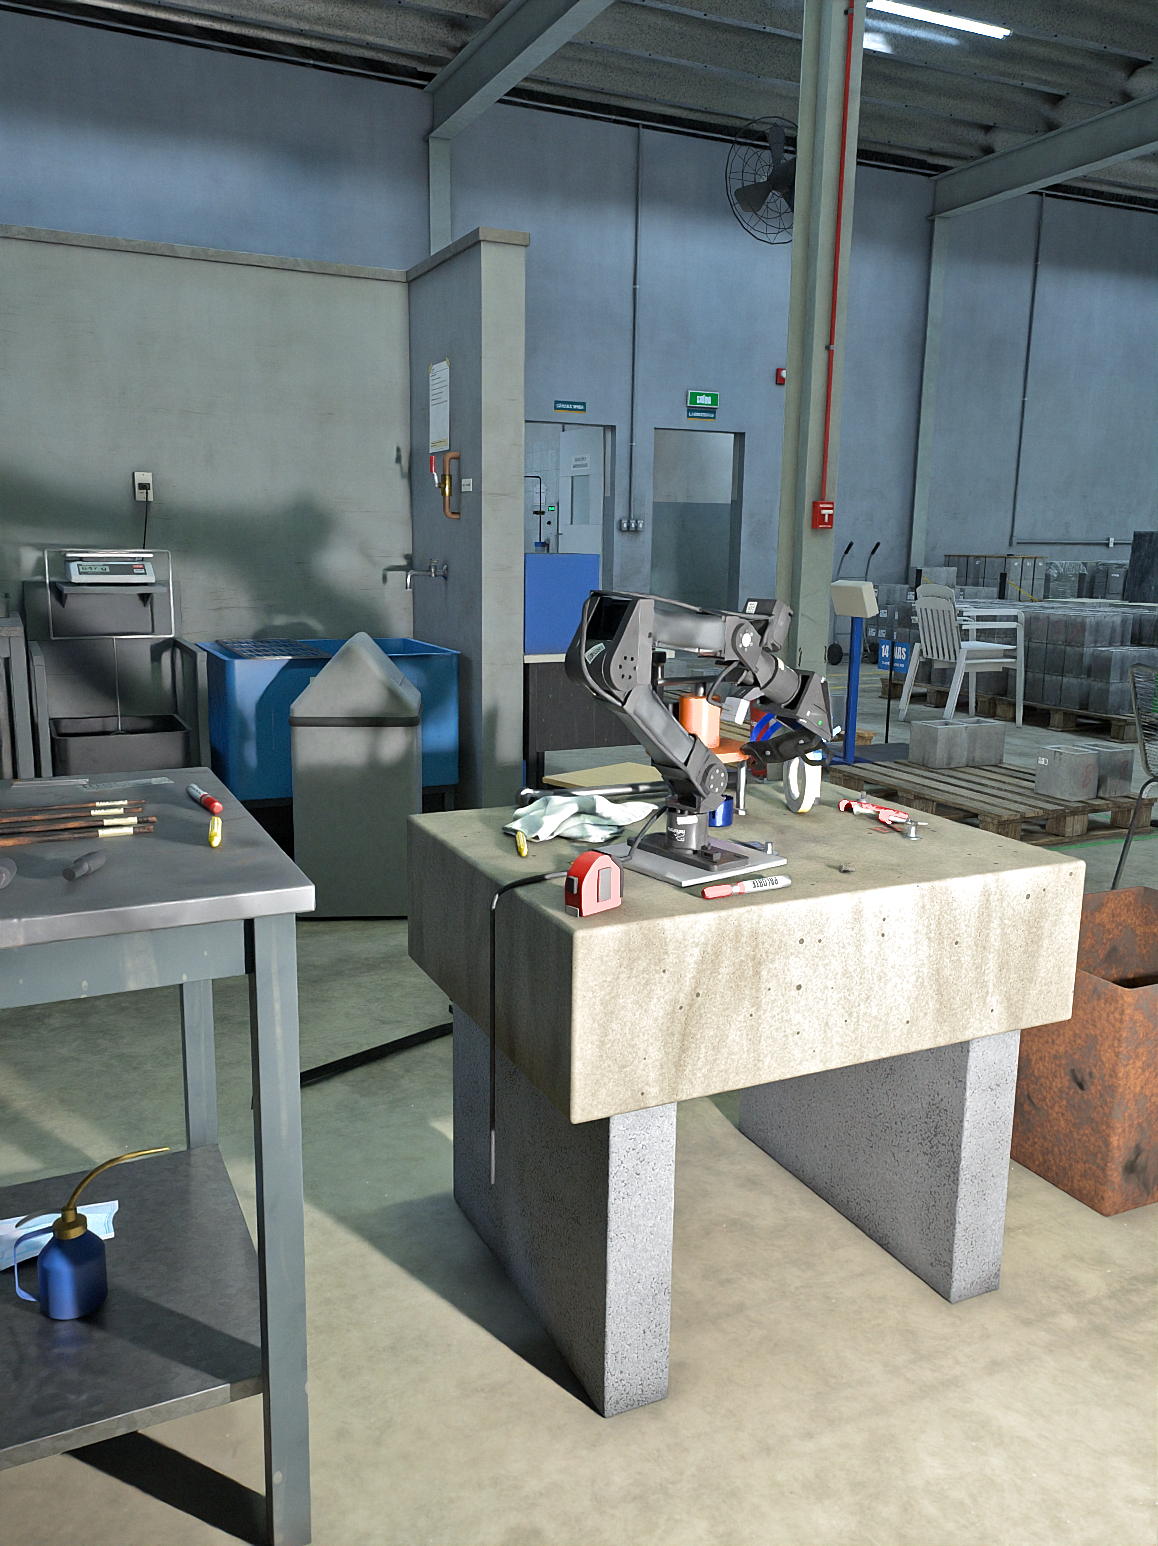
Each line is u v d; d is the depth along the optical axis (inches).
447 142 369.96
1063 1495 59.64
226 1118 95.71
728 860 66.39
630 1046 58.86
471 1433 62.86
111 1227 66.85
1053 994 71.04
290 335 170.30
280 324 169.47
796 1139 87.46
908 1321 72.29
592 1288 64.01
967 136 421.56
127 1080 102.10
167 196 344.59
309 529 176.18
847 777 212.82
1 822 59.08
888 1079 77.58
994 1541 56.86
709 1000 60.41
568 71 358.68
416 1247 78.85
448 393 163.97
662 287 414.22
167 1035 111.17
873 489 466.96
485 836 73.82
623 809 80.31
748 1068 62.26
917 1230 76.12
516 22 312.59
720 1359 68.68
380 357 176.15
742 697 70.21
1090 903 102.32
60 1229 59.06
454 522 165.62
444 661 161.69
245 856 53.79
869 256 447.29
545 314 398.15
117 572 149.99
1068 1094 85.68
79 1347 57.26
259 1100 51.19
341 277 171.85
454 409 162.51
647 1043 59.26
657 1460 61.24
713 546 499.98
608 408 413.67
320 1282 75.13
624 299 409.07
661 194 408.04
